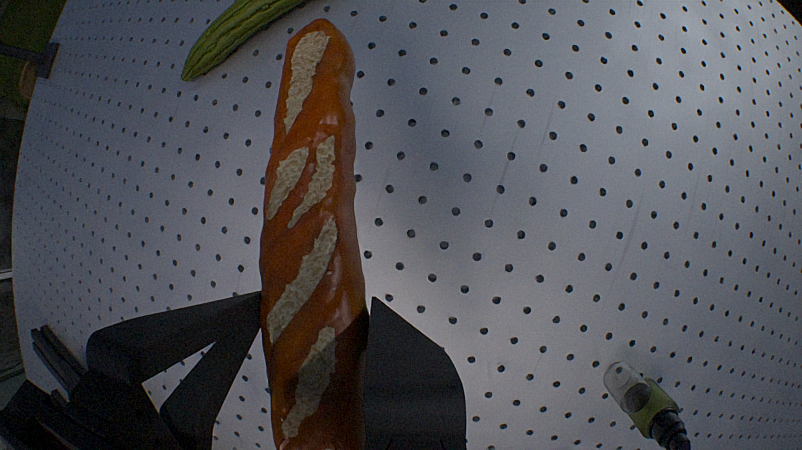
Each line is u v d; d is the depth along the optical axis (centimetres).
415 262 27.5
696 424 24.7
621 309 25.8
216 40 25.5
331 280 12.6
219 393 10.6
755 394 23.3
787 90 20.9
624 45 24.1
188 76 27.8
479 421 27.7
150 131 30.3
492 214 26.6
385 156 27.3
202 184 29.7
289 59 16.4
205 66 27.2
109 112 31.2
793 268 22.1
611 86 24.6
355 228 14.6
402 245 27.6
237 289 29.8
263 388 30.1
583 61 24.8
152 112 30.2
